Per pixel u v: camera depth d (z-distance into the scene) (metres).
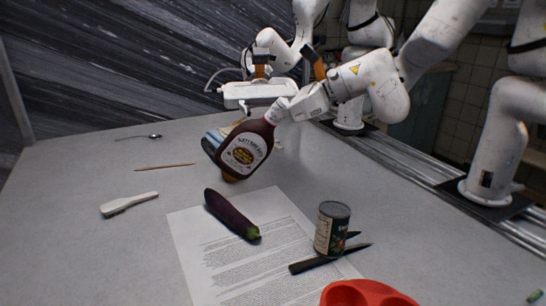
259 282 0.596
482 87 2.319
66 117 1.214
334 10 2.446
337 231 0.611
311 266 0.620
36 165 1.015
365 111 2.330
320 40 2.425
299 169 1.002
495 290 0.576
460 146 2.568
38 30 1.067
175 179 0.942
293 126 1.346
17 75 1.090
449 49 0.559
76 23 1.108
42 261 0.637
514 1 2.021
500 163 0.723
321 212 0.619
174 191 0.882
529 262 0.638
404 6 2.818
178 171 0.986
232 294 0.571
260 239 0.706
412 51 0.631
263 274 0.614
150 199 0.845
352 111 1.197
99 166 1.012
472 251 0.669
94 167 1.006
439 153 2.758
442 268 0.626
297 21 0.914
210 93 1.444
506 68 2.148
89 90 1.213
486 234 0.719
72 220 0.760
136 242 0.693
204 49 1.351
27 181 0.923
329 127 1.244
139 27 1.205
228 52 1.404
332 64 2.010
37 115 1.167
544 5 0.550
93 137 1.228
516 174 2.222
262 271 0.621
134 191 0.880
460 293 0.571
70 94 1.189
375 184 0.921
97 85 1.219
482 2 0.516
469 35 2.326
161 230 0.731
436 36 0.550
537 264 0.633
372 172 0.986
